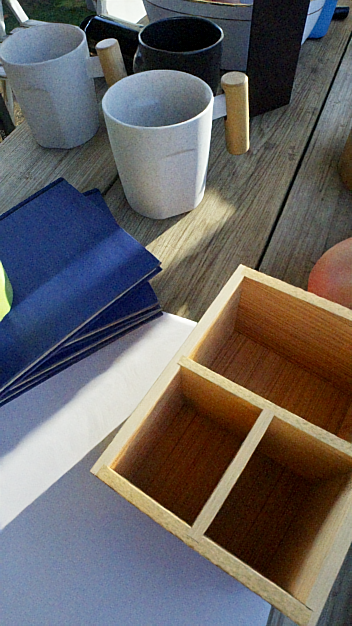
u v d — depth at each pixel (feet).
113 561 0.710
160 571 0.700
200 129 0.903
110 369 0.913
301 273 1.035
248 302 0.792
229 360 0.889
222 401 0.666
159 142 0.882
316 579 0.440
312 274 0.861
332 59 1.623
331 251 0.823
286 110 1.417
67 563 0.709
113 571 0.701
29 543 0.727
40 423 0.852
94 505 0.764
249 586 0.448
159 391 0.624
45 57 1.251
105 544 0.726
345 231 1.106
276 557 0.667
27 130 1.401
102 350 0.938
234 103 0.984
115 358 0.927
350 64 1.599
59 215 0.972
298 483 0.750
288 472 0.762
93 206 0.983
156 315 0.932
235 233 1.111
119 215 1.159
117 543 0.727
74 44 1.205
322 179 1.217
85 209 0.979
